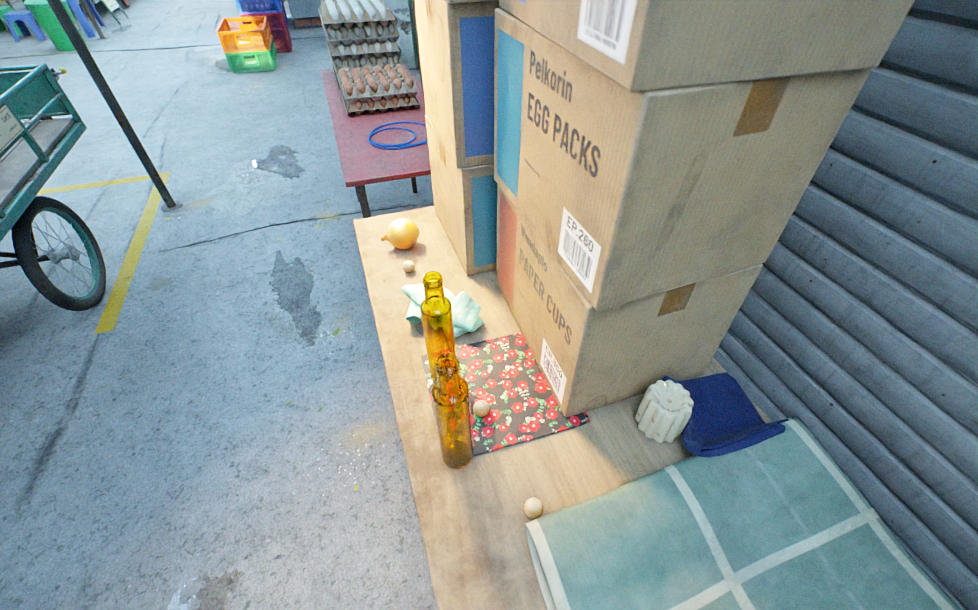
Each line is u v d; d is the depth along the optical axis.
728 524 0.614
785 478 0.650
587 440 0.725
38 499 1.382
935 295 0.739
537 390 0.791
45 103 2.019
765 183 0.522
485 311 0.939
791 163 0.516
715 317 0.698
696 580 0.571
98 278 2.047
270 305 2.029
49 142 1.873
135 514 1.356
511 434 0.727
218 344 1.854
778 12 0.372
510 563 0.592
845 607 0.557
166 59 4.681
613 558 0.568
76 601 1.191
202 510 1.369
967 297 0.699
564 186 0.560
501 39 0.627
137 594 1.206
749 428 0.735
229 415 1.612
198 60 4.680
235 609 1.186
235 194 2.729
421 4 0.824
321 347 1.854
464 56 0.708
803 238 0.937
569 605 0.536
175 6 6.561
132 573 1.242
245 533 1.324
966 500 0.764
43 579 1.227
